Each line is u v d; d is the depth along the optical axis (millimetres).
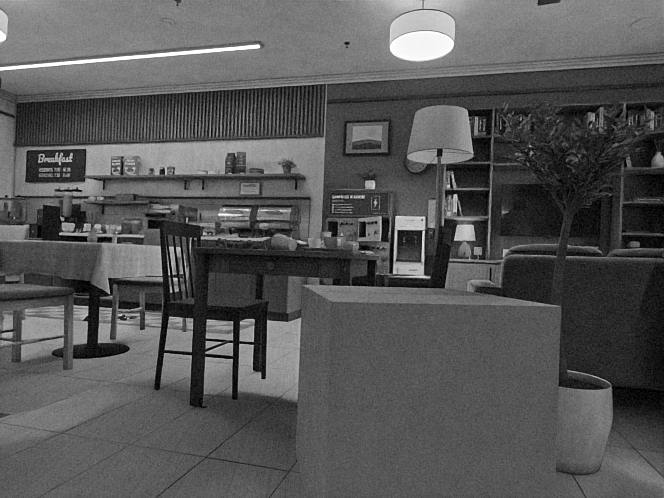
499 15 3920
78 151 6274
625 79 4609
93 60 5114
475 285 2367
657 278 2074
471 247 4940
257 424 1870
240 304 2302
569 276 2162
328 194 5044
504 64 4840
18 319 2712
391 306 1058
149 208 5455
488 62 4840
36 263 2727
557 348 1139
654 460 1670
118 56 4985
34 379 2380
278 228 5059
